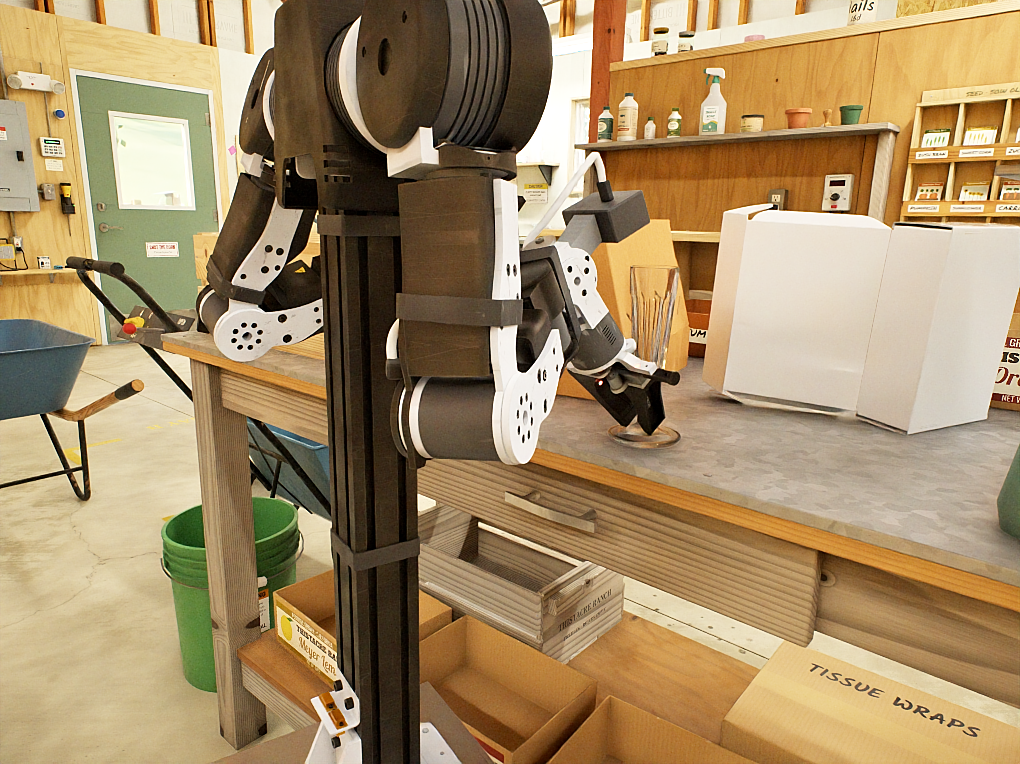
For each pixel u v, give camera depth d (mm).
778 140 3027
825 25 4735
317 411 1104
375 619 646
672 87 3304
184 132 6011
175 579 1602
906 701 1123
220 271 708
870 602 592
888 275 768
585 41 5238
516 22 405
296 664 1377
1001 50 2491
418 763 698
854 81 2804
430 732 842
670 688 1326
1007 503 522
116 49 5525
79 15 5387
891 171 2767
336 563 661
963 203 2565
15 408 2453
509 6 406
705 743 1044
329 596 1527
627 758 1135
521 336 481
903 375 763
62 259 5461
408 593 651
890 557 525
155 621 1919
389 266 577
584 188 3604
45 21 5163
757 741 1042
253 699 1472
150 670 1716
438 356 432
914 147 2647
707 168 3253
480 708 1257
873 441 743
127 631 1873
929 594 561
